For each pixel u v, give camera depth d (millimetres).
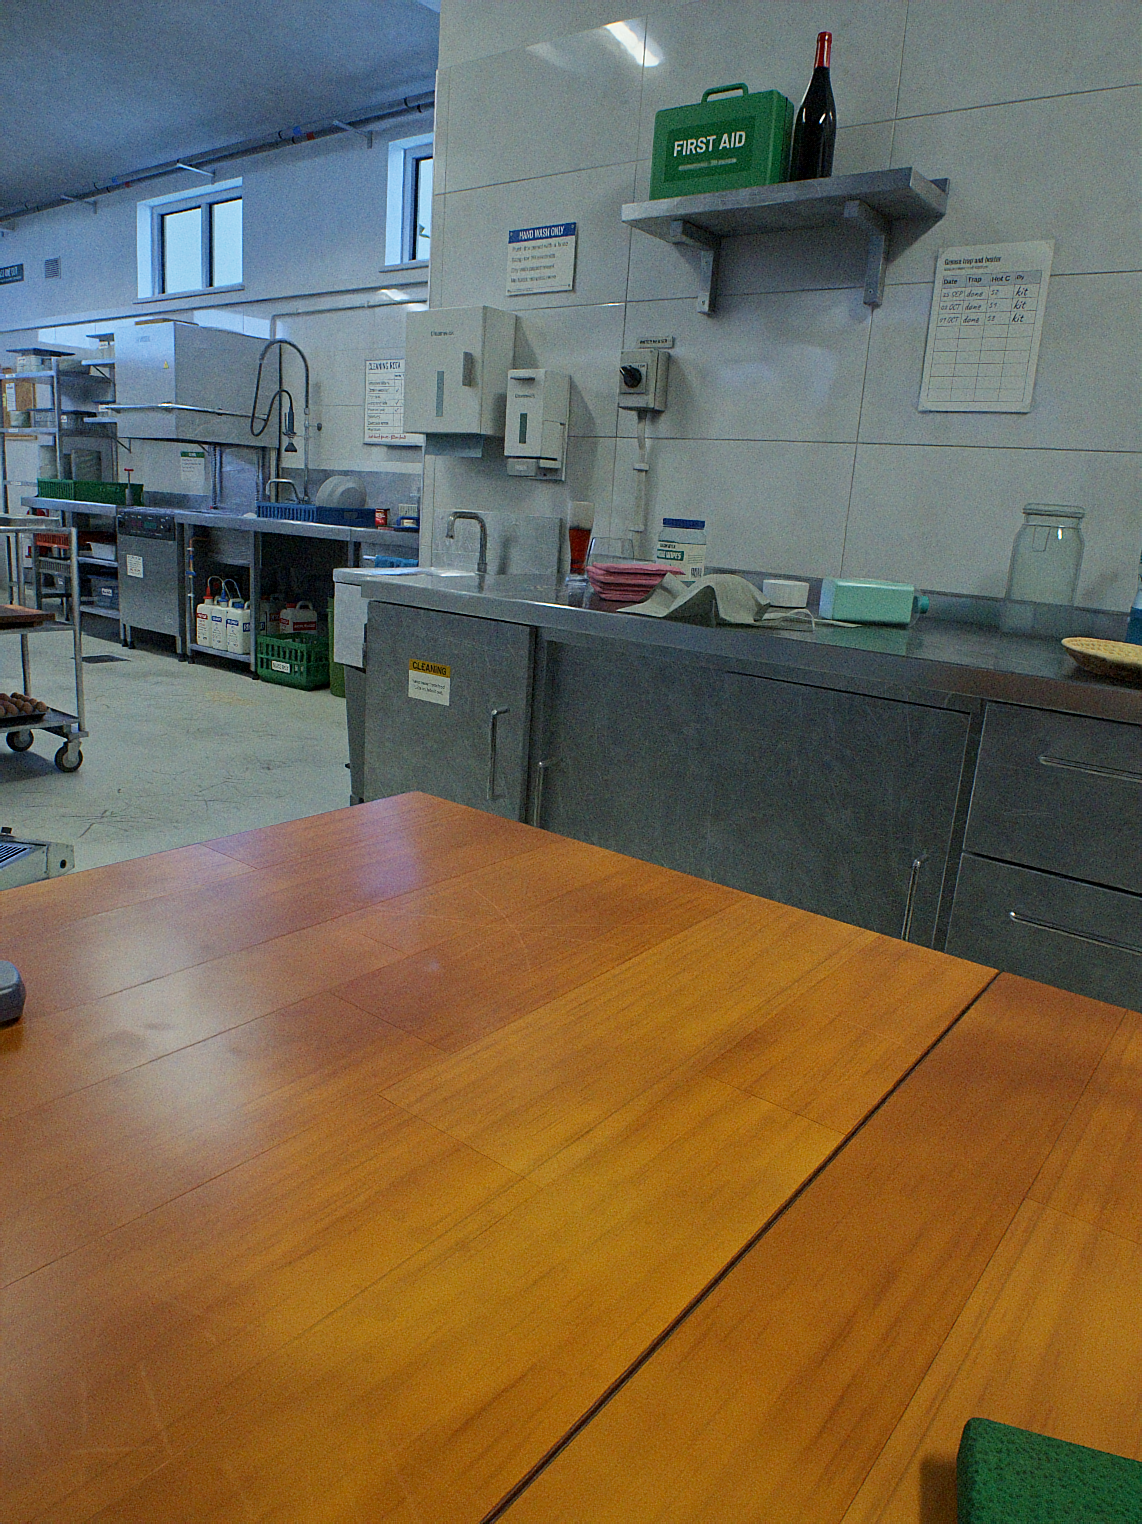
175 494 6989
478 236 2589
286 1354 336
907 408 2010
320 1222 399
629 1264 388
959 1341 359
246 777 3755
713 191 2031
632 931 697
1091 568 1854
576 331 2455
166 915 670
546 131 2416
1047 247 1807
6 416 8326
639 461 2378
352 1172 430
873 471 2072
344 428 5891
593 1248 396
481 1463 302
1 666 5525
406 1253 386
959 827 1403
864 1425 323
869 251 1973
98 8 4840
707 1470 304
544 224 2462
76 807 3288
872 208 1888
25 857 2518
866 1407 330
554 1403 324
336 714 4896
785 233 2102
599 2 2279
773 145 1952
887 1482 303
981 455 1940
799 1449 313
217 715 4709
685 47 2168
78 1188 407
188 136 6071
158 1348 334
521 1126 471
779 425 2180
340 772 3906
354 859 796
